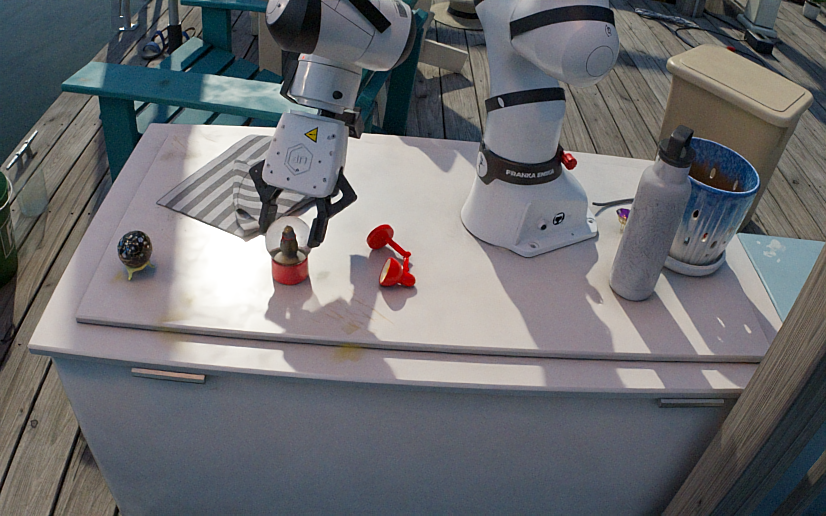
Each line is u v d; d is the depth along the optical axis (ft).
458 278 3.231
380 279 3.143
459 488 3.380
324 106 2.847
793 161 8.872
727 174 3.429
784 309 3.758
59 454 4.333
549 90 3.051
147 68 5.049
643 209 2.928
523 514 3.572
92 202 6.616
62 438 4.442
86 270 3.087
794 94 6.281
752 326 3.147
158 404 2.963
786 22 14.975
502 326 3.012
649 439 3.146
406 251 3.281
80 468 4.281
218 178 3.667
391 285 3.110
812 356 2.208
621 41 11.588
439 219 3.573
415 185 3.795
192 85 4.853
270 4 2.432
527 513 3.566
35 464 4.229
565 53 2.615
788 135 6.327
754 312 3.301
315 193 2.885
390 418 2.996
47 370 4.915
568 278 3.304
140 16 10.744
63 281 3.011
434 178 3.866
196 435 3.108
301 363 2.802
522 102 3.027
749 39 12.711
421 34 6.247
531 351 2.921
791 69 12.075
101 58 9.350
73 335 2.763
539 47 2.710
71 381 2.881
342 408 2.952
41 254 5.927
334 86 2.801
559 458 3.221
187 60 6.351
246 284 3.065
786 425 2.428
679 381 2.896
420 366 2.853
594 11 2.578
